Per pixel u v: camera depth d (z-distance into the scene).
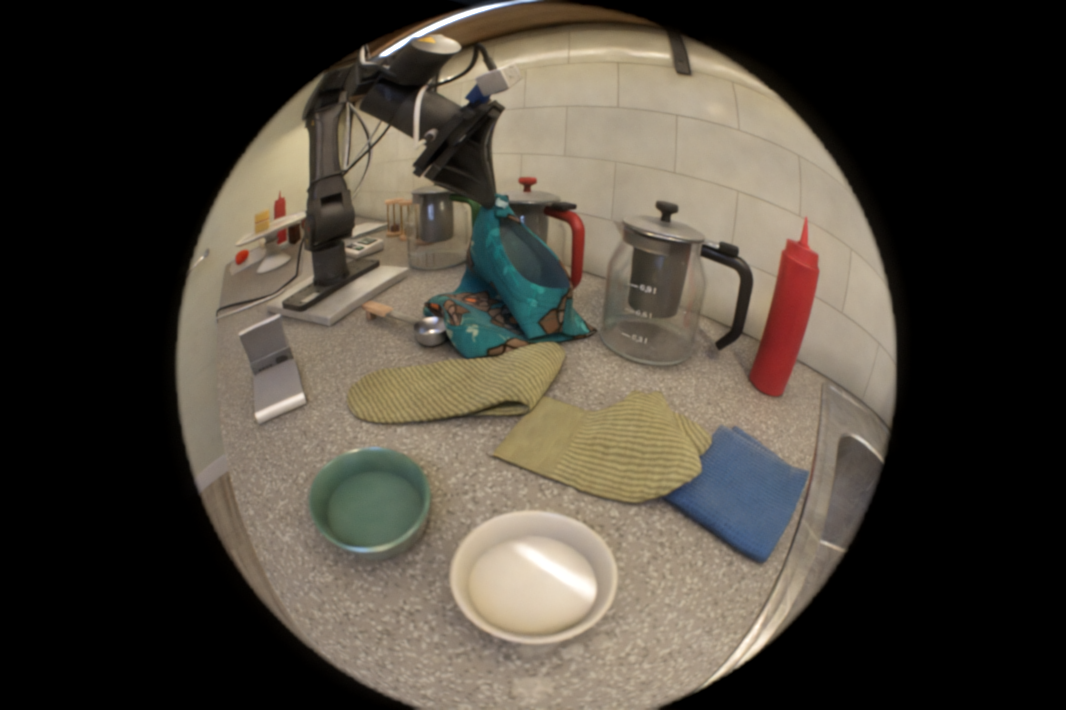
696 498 0.231
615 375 0.377
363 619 0.150
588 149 0.524
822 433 0.290
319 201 0.421
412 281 0.579
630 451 0.267
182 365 0.760
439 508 0.235
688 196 0.453
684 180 0.445
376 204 1.049
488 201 0.375
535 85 0.517
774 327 0.326
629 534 0.222
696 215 0.458
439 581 0.187
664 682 0.117
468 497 0.245
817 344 0.390
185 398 0.805
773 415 0.325
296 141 0.912
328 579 0.168
